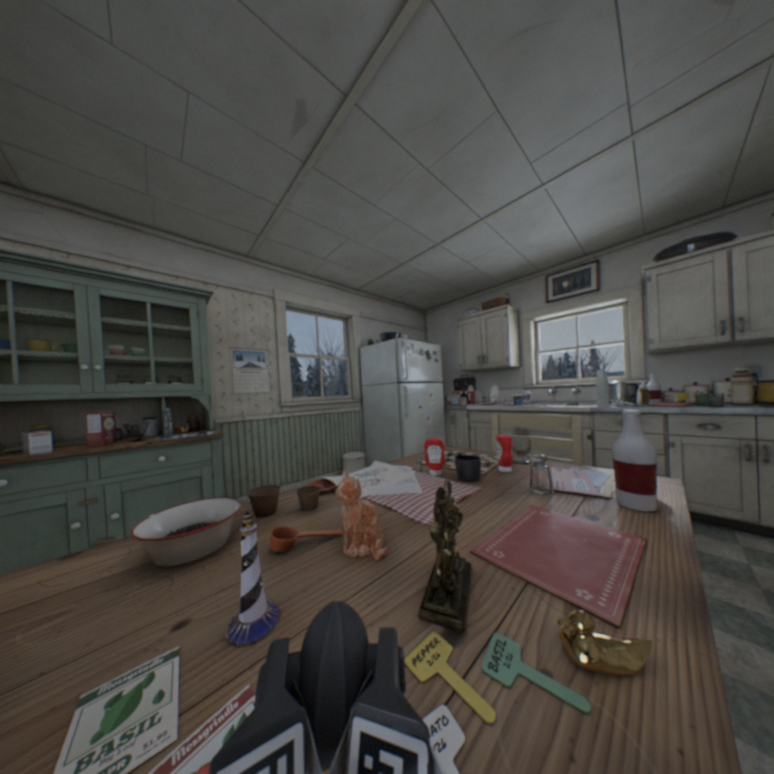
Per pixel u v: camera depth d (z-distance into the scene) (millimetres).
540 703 253
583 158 1439
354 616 92
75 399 1508
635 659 279
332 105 1126
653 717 239
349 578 437
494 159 1422
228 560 500
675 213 1944
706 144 1386
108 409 1677
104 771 217
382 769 55
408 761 55
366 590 408
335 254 2309
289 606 383
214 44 917
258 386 2325
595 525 561
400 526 600
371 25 887
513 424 1394
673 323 1915
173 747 232
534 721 239
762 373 1823
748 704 757
